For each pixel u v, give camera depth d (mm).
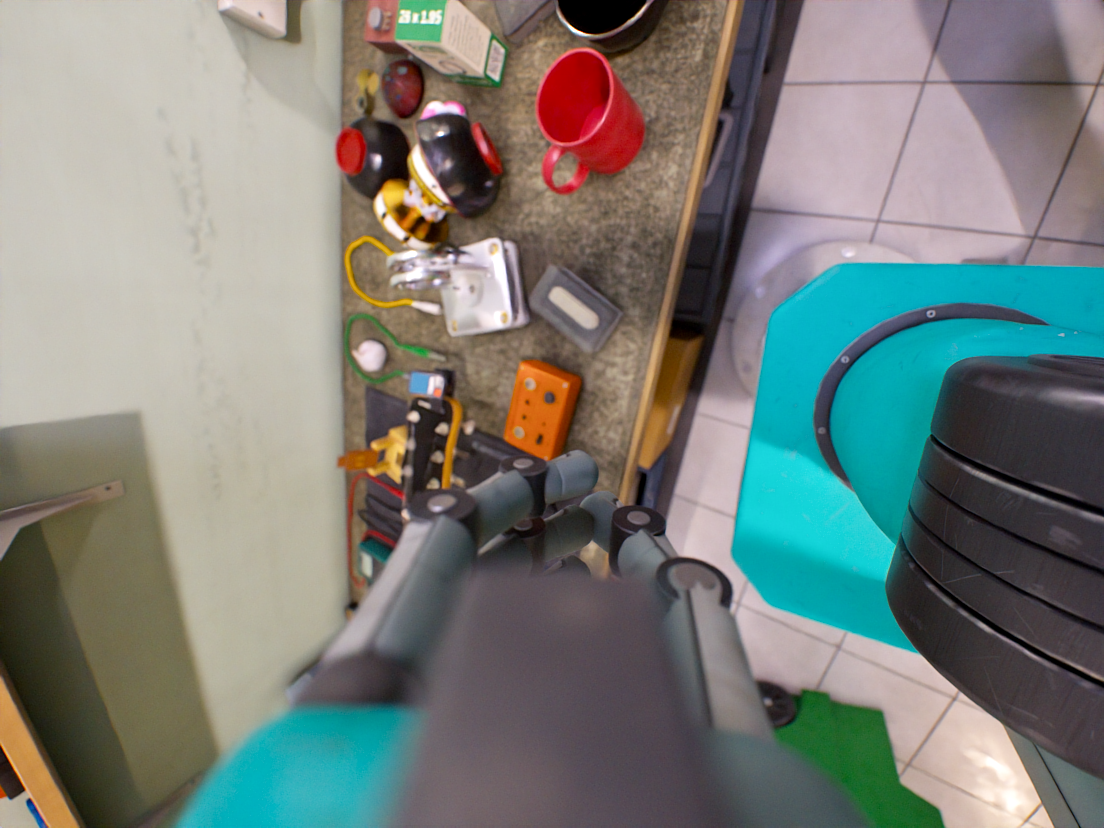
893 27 864
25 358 409
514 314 521
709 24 377
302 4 542
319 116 607
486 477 635
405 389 688
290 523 756
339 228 687
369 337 705
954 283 258
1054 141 785
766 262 1082
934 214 901
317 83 591
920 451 203
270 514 716
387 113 584
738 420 1202
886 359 234
